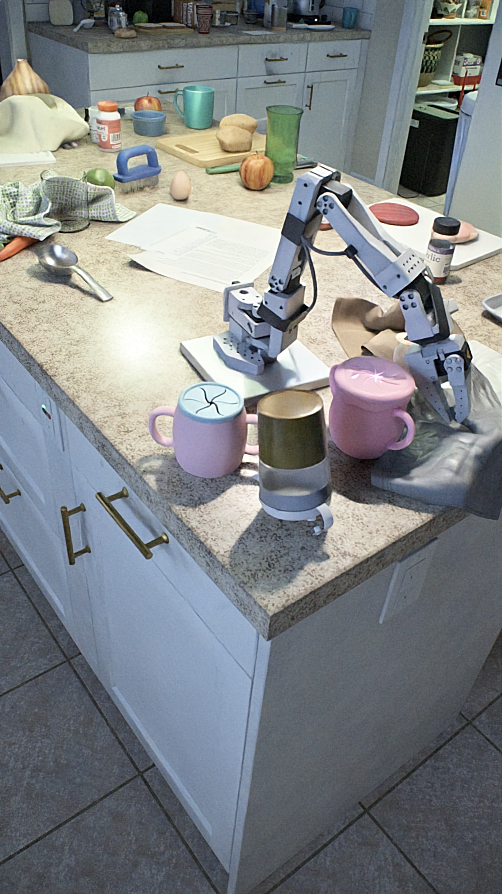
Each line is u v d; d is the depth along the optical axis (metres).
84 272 1.055
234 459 0.732
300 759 0.971
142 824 1.311
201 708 0.969
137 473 0.744
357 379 0.730
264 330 0.867
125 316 1.005
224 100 3.370
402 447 0.734
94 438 0.816
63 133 1.610
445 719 1.446
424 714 1.296
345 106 3.852
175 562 0.827
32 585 1.746
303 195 0.725
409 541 0.707
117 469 0.789
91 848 1.271
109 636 1.246
